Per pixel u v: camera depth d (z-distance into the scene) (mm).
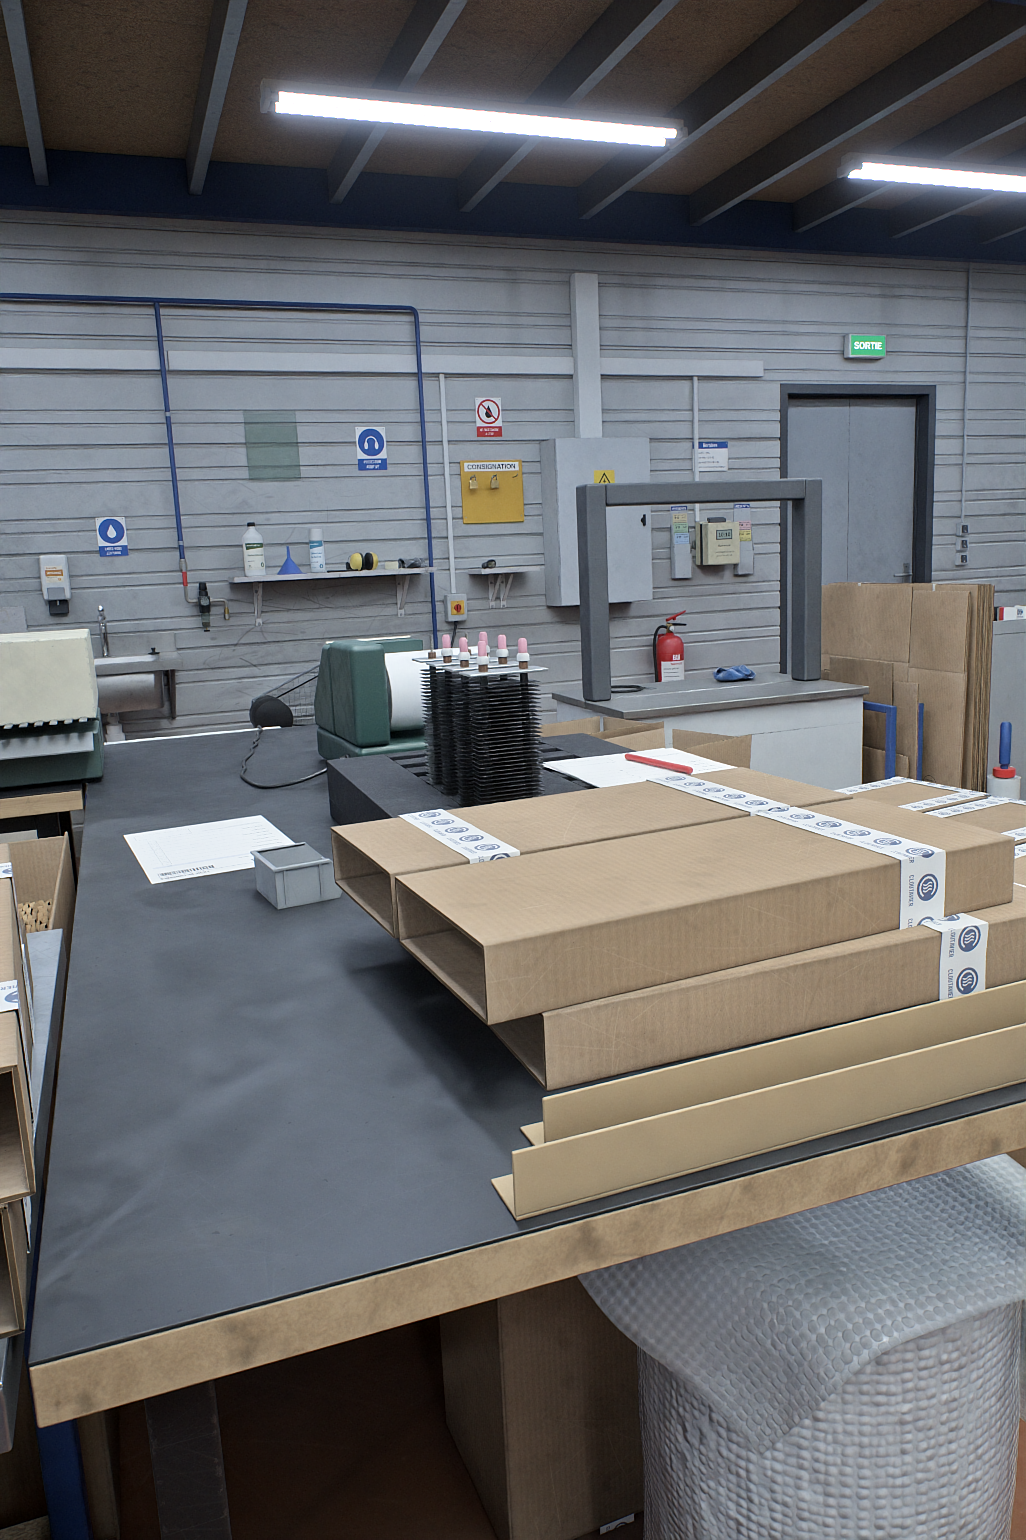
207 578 4947
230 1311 587
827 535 6143
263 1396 1684
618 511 5356
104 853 1555
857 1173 725
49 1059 935
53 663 2017
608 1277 1358
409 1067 857
